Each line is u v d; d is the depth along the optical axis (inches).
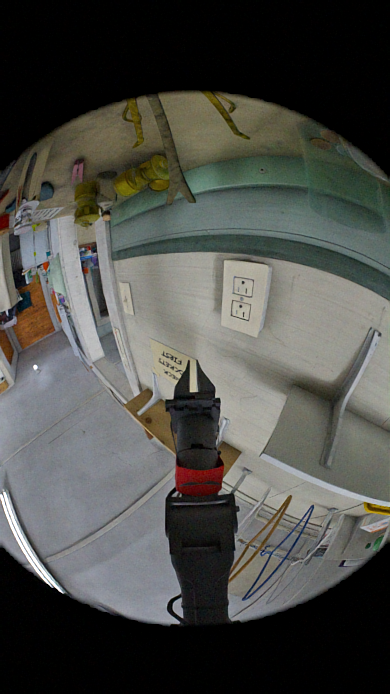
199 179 6.57
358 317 5.89
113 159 3.48
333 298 6.60
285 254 7.11
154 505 32.12
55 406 57.35
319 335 8.19
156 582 11.14
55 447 41.64
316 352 8.77
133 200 10.49
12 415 47.21
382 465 3.77
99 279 139.63
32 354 94.64
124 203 11.28
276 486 19.08
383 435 5.41
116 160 3.68
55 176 2.50
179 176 2.11
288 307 8.84
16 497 17.81
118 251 16.59
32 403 56.38
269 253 7.73
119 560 15.64
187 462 6.85
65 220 30.36
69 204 7.24
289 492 17.62
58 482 31.24
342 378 7.97
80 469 37.49
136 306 19.93
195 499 5.57
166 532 4.24
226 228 8.56
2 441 33.56
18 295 73.68
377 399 6.14
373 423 6.59
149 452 45.94
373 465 4.21
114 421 54.80
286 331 9.67
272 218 6.46
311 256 6.16
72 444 44.40
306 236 5.95
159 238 12.29
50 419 51.26
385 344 4.94
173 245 11.53
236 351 13.28
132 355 28.22
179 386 9.66
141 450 46.33
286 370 10.93
